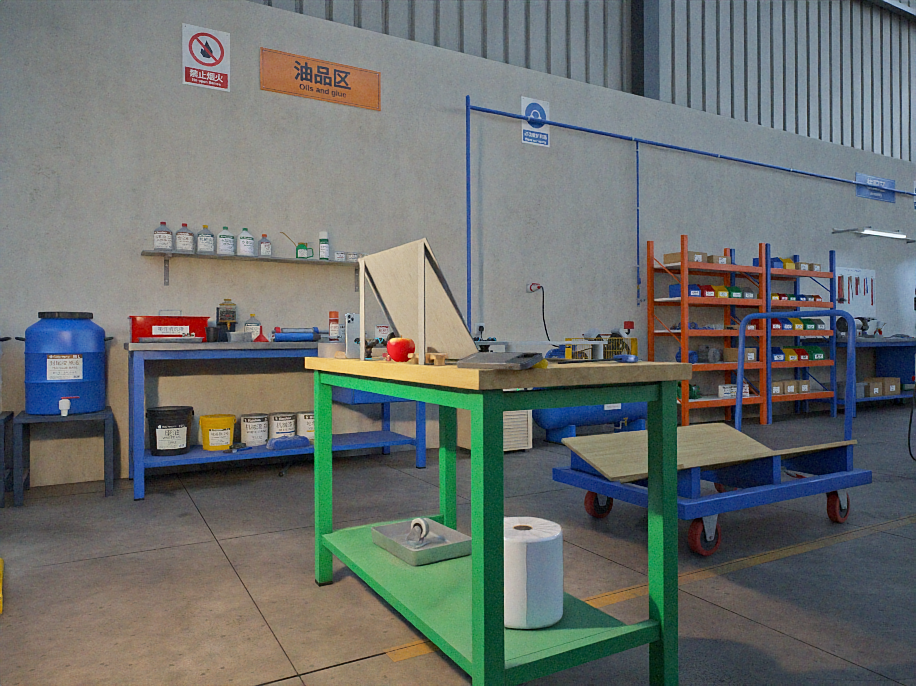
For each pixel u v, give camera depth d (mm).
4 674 1674
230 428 4065
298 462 4562
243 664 1719
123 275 4082
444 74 5207
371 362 1755
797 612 2025
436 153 5168
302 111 4644
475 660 1326
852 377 3067
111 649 1807
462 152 5284
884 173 8318
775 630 1904
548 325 5698
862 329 7103
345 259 4794
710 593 2180
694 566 2439
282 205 4570
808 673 1657
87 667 1708
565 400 1412
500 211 5460
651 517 1572
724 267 6122
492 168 5424
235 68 4420
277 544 2729
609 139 6055
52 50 3904
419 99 5097
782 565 2444
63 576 2371
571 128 5770
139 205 4129
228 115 4396
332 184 4749
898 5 8503
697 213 6627
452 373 1356
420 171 5098
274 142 4546
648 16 6308
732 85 7179
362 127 4865
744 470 2826
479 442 1309
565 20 6062
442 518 2505
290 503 3415
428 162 5133
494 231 5430
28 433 3759
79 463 3960
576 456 3059
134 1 4121
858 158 8036
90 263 3994
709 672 1665
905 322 8542
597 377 1411
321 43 4714
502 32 5684
